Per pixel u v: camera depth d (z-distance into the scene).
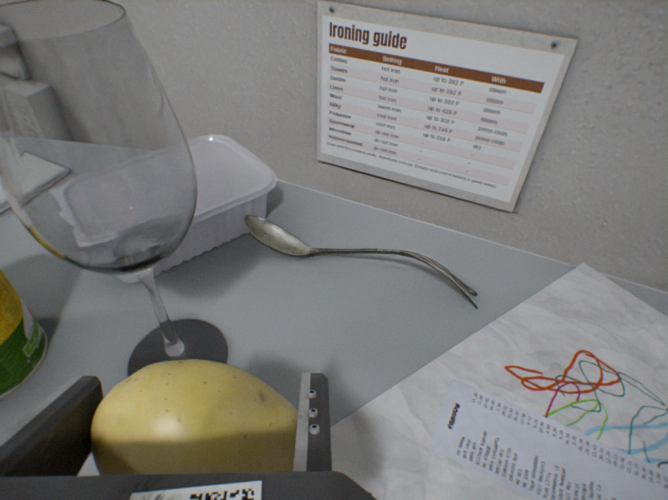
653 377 0.311
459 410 0.289
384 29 0.400
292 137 0.527
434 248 0.410
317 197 0.465
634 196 0.402
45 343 0.317
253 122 0.539
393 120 0.452
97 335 0.327
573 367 0.316
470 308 0.356
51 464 0.117
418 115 0.437
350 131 0.482
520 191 0.446
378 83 0.434
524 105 0.389
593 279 0.384
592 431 0.281
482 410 0.289
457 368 0.313
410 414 0.287
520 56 0.366
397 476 0.257
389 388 0.301
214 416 0.126
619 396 0.299
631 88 0.352
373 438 0.274
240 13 0.456
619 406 0.293
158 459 0.120
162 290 0.362
